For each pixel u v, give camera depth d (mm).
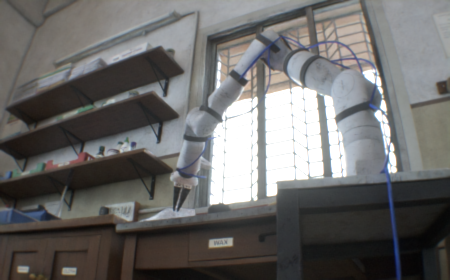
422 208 682
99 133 2460
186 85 2374
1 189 2504
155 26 2775
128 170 2110
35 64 3476
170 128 2270
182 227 1217
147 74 2446
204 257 1162
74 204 2351
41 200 2521
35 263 1469
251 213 1121
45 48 3529
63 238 1446
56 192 2468
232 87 1217
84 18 3422
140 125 2361
